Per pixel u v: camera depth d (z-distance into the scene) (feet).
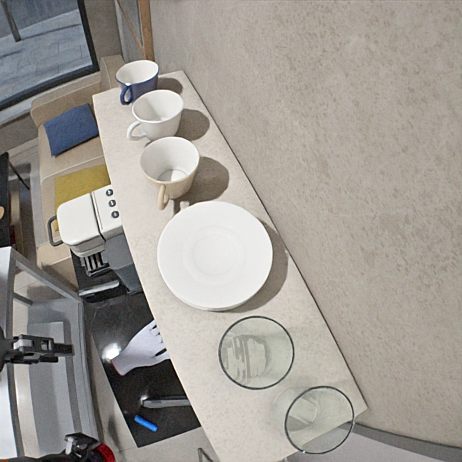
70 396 3.907
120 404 2.393
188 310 1.205
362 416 1.174
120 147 1.520
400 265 0.708
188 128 1.615
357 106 0.646
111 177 1.435
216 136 1.606
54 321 4.642
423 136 0.504
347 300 1.026
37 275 3.420
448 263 0.549
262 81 1.009
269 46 0.865
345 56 0.600
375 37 0.493
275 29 0.790
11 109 5.762
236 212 1.279
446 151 0.465
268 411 1.060
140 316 2.780
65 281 4.521
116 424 4.625
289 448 0.996
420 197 0.574
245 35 0.965
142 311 2.803
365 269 0.866
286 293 1.276
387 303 0.807
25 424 4.257
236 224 1.274
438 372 0.648
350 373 1.149
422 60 0.422
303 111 0.864
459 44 0.335
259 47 0.921
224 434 1.005
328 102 0.739
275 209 1.350
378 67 0.529
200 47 1.424
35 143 7.018
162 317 1.181
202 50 1.415
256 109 1.145
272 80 0.946
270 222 1.412
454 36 0.335
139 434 2.292
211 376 1.102
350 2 0.495
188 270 1.180
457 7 0.299
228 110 1.421
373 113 0.608
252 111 1.185
